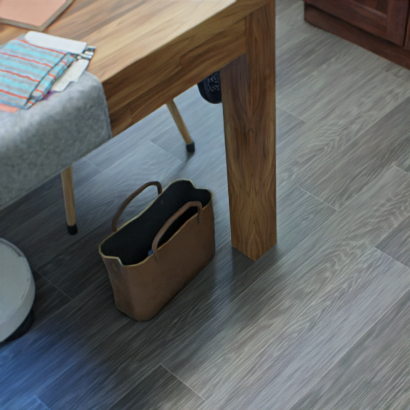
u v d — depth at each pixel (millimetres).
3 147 1265
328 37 2781
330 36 2785
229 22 1543
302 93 2576
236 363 1899
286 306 2009
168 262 1911
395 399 1830
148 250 2056
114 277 1893
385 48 2666
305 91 2583
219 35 1549
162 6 1515
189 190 2028
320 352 1917
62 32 1461
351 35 2737
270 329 1963
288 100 2553
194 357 1911
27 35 1422
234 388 1854
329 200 2255
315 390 1848
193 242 1975
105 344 1939
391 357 1906
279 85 2605
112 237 1892
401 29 2532
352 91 2580
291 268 2091
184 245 1941
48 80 1327
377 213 2220
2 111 1306
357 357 1907
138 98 1464
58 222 2209
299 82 2615
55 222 2209
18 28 1471
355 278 2067
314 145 2410
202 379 1871
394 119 2486
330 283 2057
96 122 1389
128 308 1956
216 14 1503
